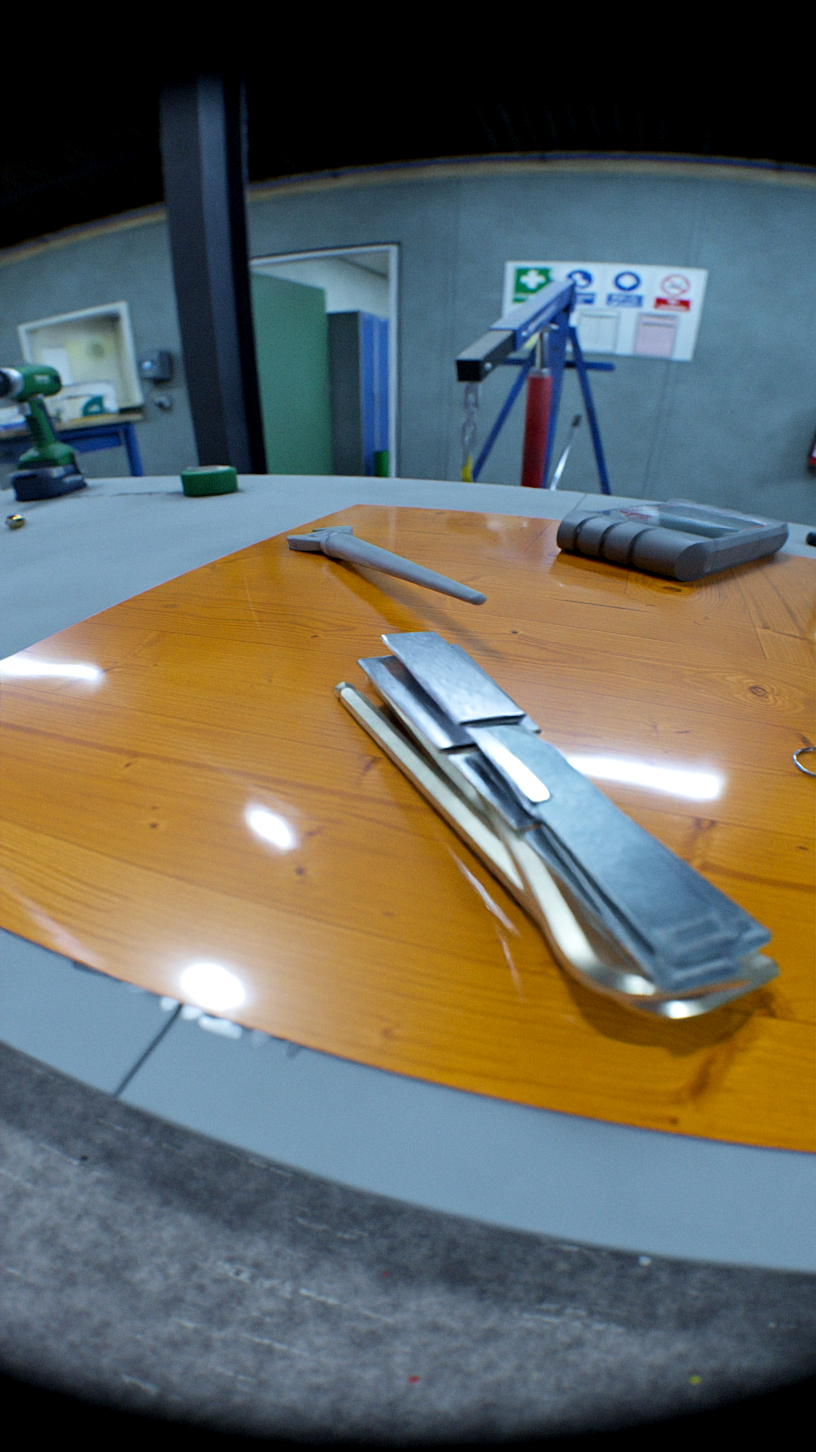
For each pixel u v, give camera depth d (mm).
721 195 1678
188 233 1265
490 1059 115
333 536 395
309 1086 110
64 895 151
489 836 159
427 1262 500
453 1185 91
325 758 208
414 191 2027
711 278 2039
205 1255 493
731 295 2077
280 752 211
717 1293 437
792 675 271
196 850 169
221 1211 547
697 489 2956
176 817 180
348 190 2080
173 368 3208
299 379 3634
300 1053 117
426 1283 475
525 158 1734
